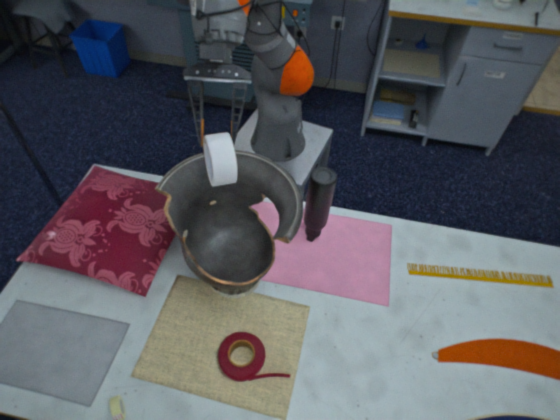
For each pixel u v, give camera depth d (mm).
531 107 3039
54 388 997
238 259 1147
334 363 1052
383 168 2608
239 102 2726
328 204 1141
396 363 1056
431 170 2607
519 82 2271
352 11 2684
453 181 2550
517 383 1033
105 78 3144
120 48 3109
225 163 817
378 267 1234
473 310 1155
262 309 1138
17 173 2500
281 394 1000
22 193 2402
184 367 1035
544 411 994
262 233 1162
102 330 1090
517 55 2164
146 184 1310
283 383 1016
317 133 1850
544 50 2118
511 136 2834
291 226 912
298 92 1492
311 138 1828
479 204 2438
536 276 1226
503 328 1124
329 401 994
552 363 1061
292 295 1169
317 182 1078
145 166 2566
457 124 2553
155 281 1186
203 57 718
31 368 1025
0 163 2549
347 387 1016
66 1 2970
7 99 2949
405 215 2370
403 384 1024
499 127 2508
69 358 1043
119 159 2599
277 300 1157
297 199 961
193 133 2773
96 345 1065
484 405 998
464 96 2401
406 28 2670
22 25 3318
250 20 1233
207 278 993
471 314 1147
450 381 1031
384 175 2569
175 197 989
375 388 1016
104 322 1104
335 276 1211
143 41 3190
